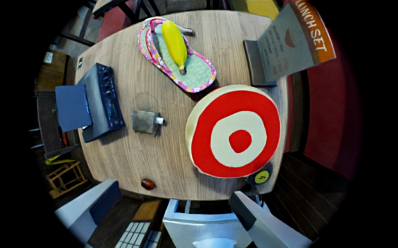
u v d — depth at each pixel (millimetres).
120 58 198
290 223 367
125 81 208
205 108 144
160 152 232
